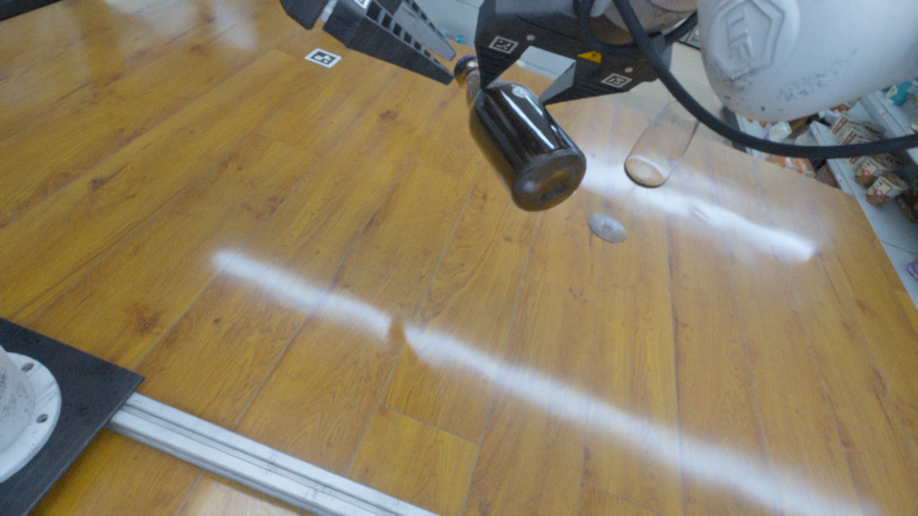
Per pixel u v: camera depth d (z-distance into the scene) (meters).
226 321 0.553
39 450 0.394
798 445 0.634
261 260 0.622
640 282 0.775
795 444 0.634
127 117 0.738
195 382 0.498
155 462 0.441
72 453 0.399
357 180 0.771
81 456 0.430
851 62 0.174
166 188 0.663
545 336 0.653
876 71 0.183
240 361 0.525
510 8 0.328
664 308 0.748
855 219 1.108
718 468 0.582
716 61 0.207
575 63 0.433
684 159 1.095
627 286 0.761
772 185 1.118
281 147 0.780
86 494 0.412
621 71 0.373
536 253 0.760
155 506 0.419
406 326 0.609
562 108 1.115
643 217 0.900
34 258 0.546
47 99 0.722
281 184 0.723
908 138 0.229
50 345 0.452
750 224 0.978
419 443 0.514
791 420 0.660
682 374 0.667
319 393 0.523
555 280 0.730
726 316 0.771
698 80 3.506
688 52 3.883
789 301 0.838
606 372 0.638
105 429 0.449
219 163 0.721
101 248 0.576
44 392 0.415
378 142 0.853
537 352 0.632
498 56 0.396
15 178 0.612
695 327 0.736
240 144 0.760
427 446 0.513
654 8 0.270
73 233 0.580
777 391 0.690
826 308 0.851
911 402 0.743
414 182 0.803
